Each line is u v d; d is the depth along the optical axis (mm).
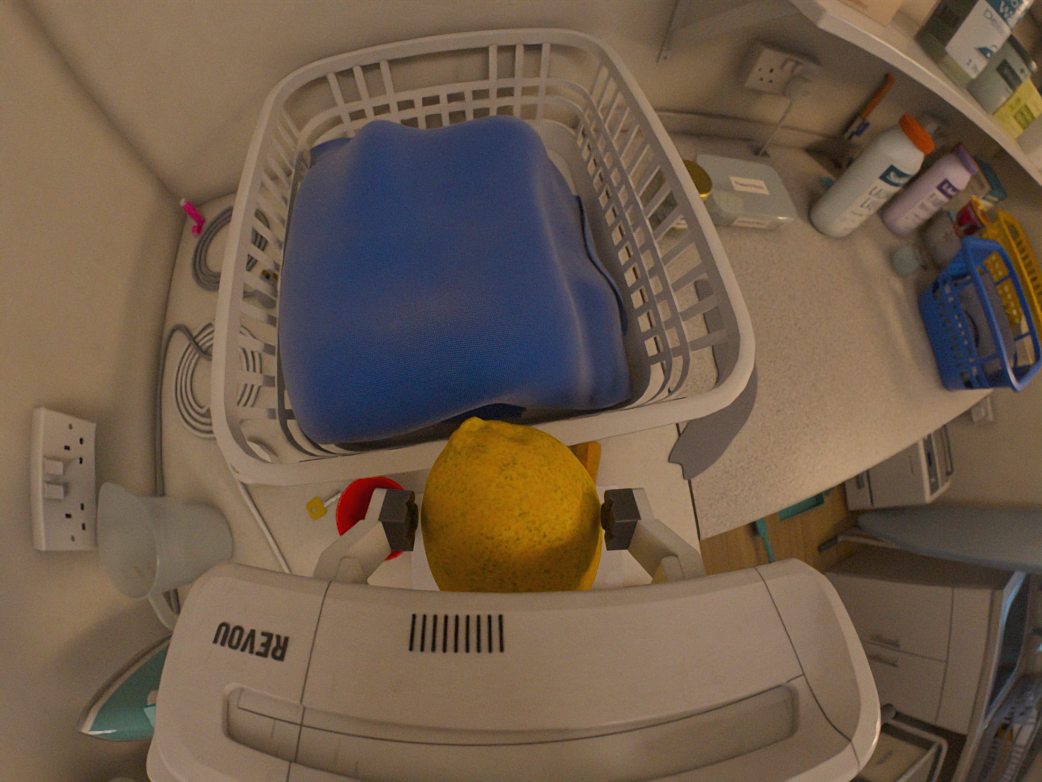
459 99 508
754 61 426
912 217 523
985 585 460
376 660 79
